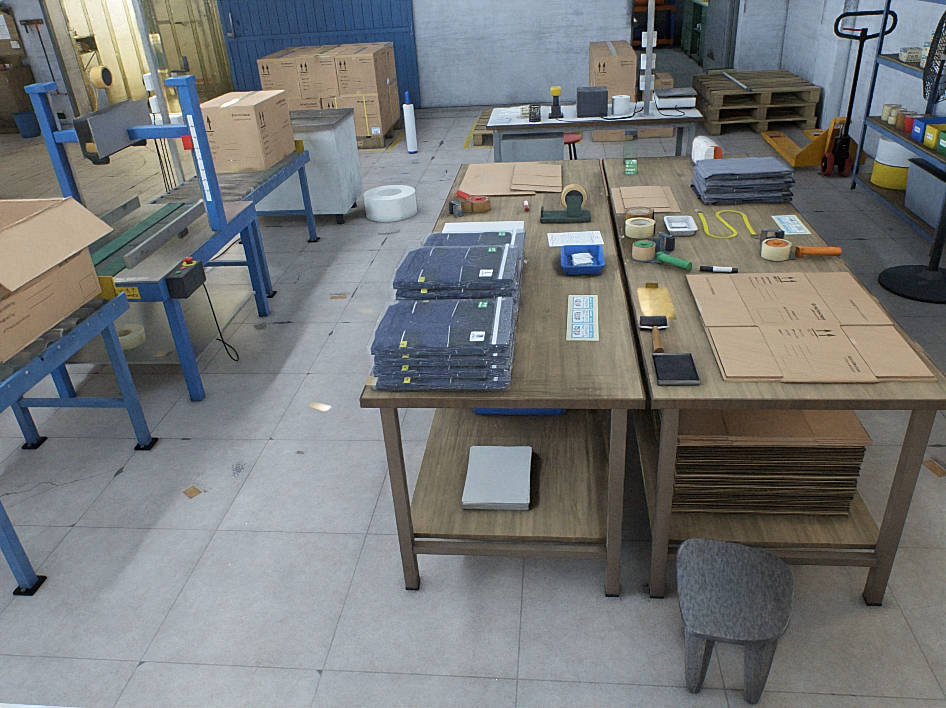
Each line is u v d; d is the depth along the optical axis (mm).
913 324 3678
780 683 1980
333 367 3663
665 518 2105
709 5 10001
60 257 2537
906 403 1804
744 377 1919
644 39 4648
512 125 4853
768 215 3015
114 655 2199
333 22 9152
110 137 3287
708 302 2299
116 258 3363
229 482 2900
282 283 4662
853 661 2025
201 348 3550
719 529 2223
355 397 3400
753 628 1785
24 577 2421
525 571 2390
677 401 1868
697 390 1896
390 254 4993
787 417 2205
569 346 2145
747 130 7435
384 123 7757
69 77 9893
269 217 5888
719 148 3526
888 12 5014
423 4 9003
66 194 3597
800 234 2807
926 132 4533
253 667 2130
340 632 2221
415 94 9479
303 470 2938
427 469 2569
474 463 2532
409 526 2221
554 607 2254
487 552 2245
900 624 2121
